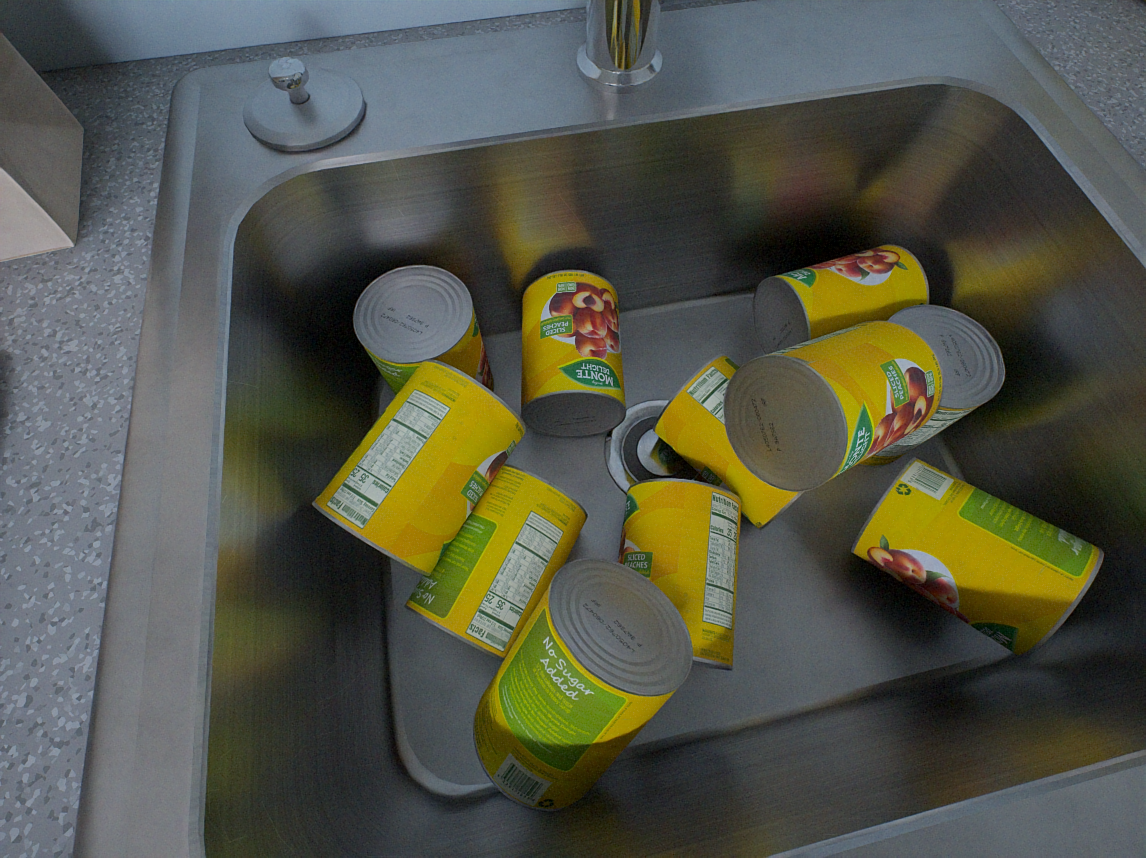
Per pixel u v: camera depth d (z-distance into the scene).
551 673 0.233
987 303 0.367
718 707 0.345
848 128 0.353
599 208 0.366
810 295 0.385
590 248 0.395
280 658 0.239
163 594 0.204
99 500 0.221
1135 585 0.306
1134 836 0.177
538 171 0.331
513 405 0.431
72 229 0.277
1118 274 0.291
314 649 0.268
